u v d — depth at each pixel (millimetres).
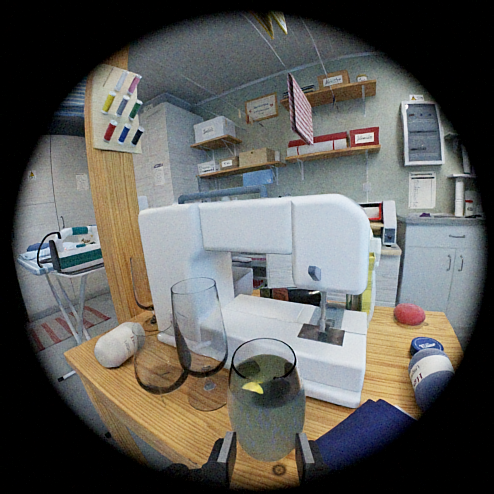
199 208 327
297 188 2031
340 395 259
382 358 348
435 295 1297
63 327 1869
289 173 2036
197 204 327
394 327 432
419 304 1360
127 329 397
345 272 241
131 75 521
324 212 238
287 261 1623
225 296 448
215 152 2383
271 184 2149
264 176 1933
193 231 326
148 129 2049
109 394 306
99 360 352
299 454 114
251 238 292
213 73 1795
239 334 339
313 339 309
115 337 369
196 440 236
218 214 310
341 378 261
